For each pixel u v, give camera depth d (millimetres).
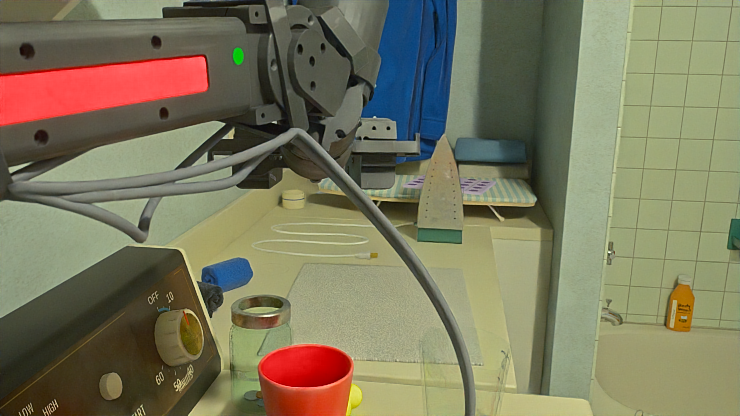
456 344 382
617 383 2337
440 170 1544
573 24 1600
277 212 1874
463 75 2292
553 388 1705
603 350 2309
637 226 2322
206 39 302
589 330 1656
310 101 372
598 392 1900
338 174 369
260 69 342
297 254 1483
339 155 469
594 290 1631
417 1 1922
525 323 1811
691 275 2336
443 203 1561
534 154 2268
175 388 774
